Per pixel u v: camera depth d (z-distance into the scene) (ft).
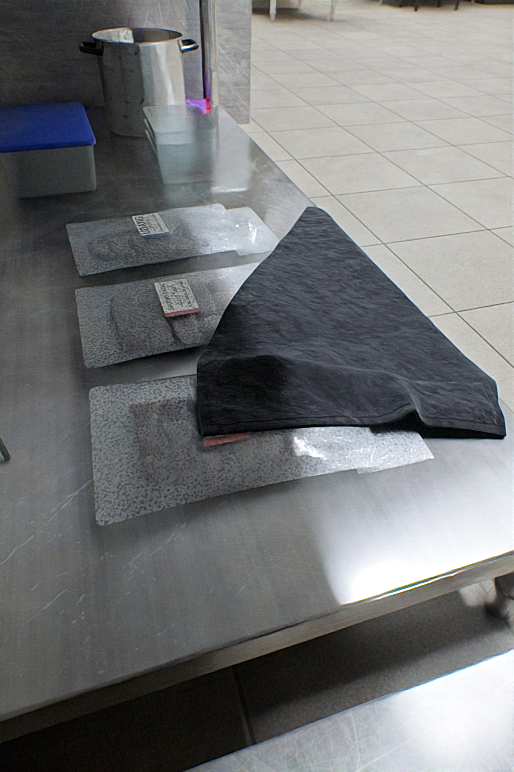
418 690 1.065
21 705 1.027
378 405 1.590
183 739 1.537
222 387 1.550
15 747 1.512
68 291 2.163
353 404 1.573
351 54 9.771
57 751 1.507
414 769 0.965
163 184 3.061
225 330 1.835
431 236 4.088
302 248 2.469
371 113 6.728
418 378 1.781
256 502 1.400
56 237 2.523
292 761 0.969
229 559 1.273
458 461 1.526
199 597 1.199
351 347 1.876
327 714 1.595
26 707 1.024
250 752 0.978
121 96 3.527
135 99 3.521
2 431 1.569
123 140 3.647
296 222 2.686
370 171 5.136
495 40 11.446
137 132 3.669
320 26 12.353
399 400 1.575
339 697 1.631
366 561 1.278
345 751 0.983
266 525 1.347
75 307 2.076
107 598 1.192
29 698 1.036
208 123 4.005
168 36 3.723
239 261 2.390
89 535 1.312
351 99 7.243
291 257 2.382
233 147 3.594
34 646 1.110
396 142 5.849
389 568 1.266
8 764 1.481
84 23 4.004
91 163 3.291
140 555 1.275
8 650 1.103
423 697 1.055
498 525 1.365
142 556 1.273
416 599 1.306
